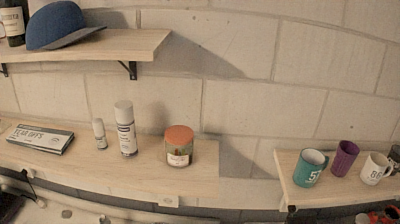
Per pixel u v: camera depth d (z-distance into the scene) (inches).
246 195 38.42
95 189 39.88
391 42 24.65
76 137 30.63
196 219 41.13
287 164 30.21
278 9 24.19
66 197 41.12
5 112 32.76
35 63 28.02
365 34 24.64
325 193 25.66
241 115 30.92
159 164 27.84
